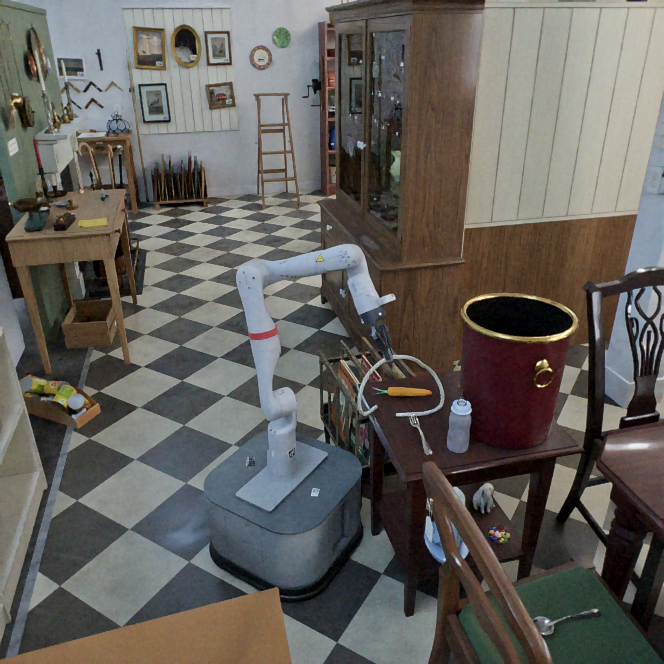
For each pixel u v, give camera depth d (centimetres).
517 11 267.0
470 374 165.2
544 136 295.4
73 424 285.6
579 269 334.1
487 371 159.3
